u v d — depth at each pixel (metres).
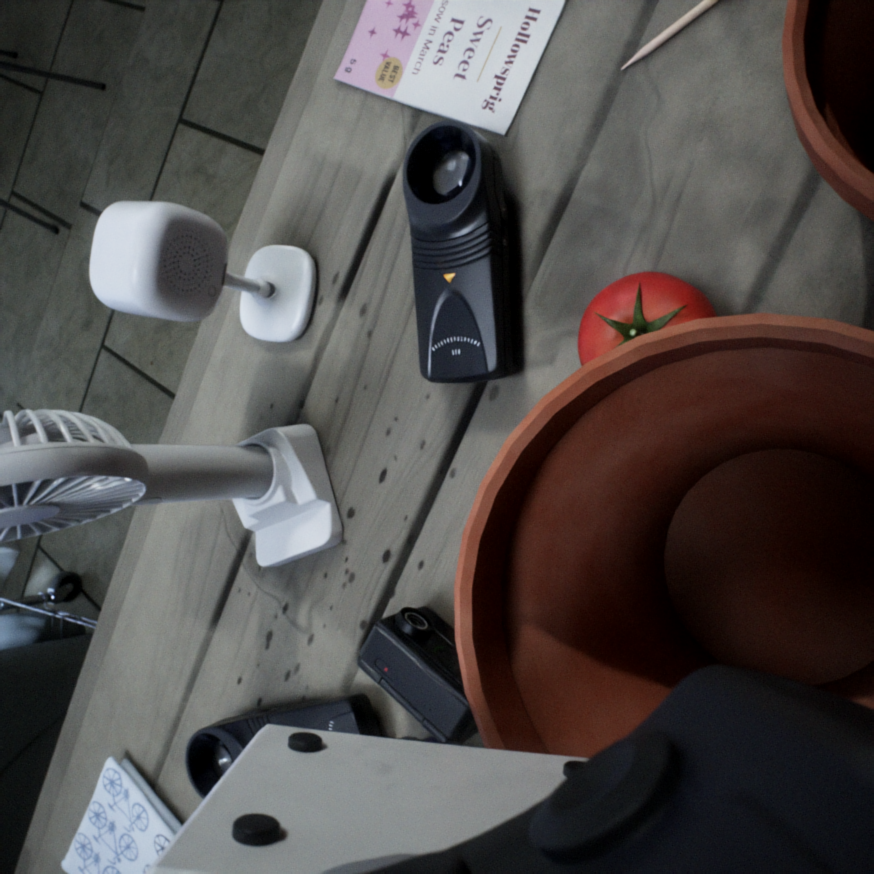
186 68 1.794
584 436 0.232
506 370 0.352
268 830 0.090
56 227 2.030
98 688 0.523
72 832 0.535
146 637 0.498
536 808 0.058
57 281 2.025
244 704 0.452
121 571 0.513
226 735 0.405
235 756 0.401
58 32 2.079
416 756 0.130
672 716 0.056
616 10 0.348
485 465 0.375
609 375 0.203
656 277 0.297
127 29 1.919
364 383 0.414
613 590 0.286
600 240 0.349
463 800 0.112
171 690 0.484
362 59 0.420
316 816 0.100
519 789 0.119
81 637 1.576
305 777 0.114
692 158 0.329
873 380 0.192
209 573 0.469
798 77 0.211
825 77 0.228
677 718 0.055
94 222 1.950
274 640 0.441
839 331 0.173
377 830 0.098
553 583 0.253
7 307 2.149
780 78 0.311
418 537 0.395
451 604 0.382
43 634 1.635
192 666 0.476
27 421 0.285
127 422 1.853
